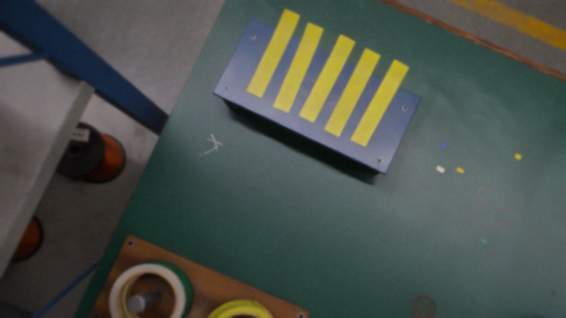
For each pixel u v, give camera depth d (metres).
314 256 0.673
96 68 0.538
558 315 0.681
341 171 0.684
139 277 0.646
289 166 0.682
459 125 0.698
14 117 0.522
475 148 0.696
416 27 0.707
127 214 0.666
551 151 0.700
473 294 0.678
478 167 0.694
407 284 0.675
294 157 0.683
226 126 0.682
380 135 0.629
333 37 0.700
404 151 0.691
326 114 0.628
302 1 0.703
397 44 0.704
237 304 0.627
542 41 1.504
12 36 0.428
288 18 0.632
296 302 0.666
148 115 0.721
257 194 0.676
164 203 0.670
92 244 0.885
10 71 0.526
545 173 0.697
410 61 0.702
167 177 0.673
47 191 0.889
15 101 0.523
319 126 0.626
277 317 0.650
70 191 0.891
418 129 0.694
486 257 0.683
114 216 0.891
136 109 0.674
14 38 0.435
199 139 0.679
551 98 0.707
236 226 0.671
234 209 0.673
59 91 0.526
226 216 0.672
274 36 0.633
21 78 0.526
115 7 1.454
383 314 0.670
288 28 0.634
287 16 0.632
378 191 0.684
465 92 0.702
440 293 0.676
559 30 1.509
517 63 0.709
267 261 0.669
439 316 0.673
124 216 0.666
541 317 0.679
